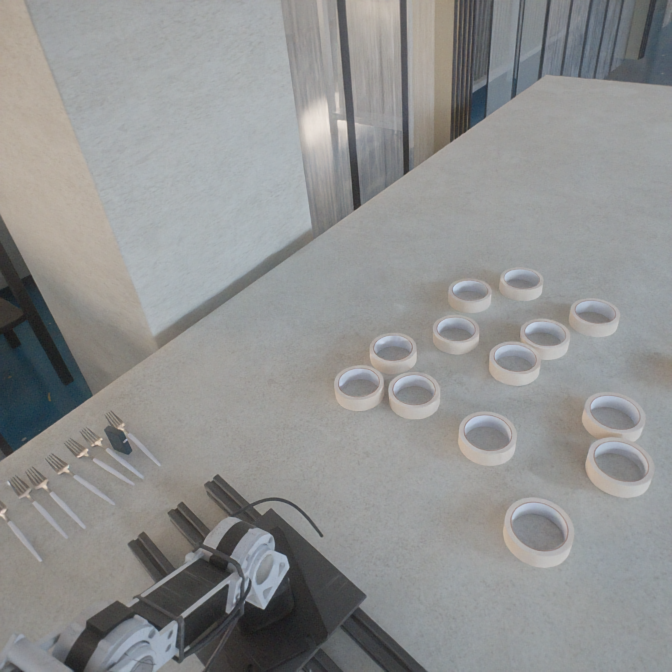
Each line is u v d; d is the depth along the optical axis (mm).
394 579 821
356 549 861
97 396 1183
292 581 785
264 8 1303
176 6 1130
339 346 1236
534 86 2484
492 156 1946
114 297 1374
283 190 1553
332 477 969
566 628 747
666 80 4754
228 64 1274
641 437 975
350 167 2273
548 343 1183
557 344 1132
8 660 457
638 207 1585
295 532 853
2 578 880
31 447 1088
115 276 1300
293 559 810
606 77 4960
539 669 713
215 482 952
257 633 734
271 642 724
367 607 793
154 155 1200
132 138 1147
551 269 1389
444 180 1835
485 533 863
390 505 915
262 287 1446
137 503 964
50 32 964
